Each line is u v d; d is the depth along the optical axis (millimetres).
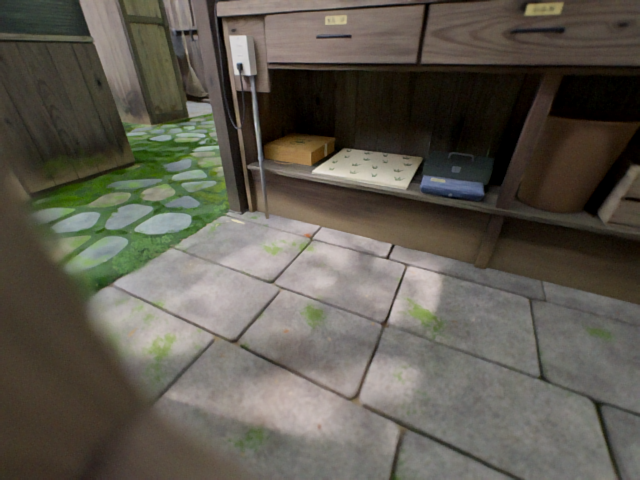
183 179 1892
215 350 804
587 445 606
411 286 1019
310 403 681
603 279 948
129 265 1123
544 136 888
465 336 839
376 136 1489
